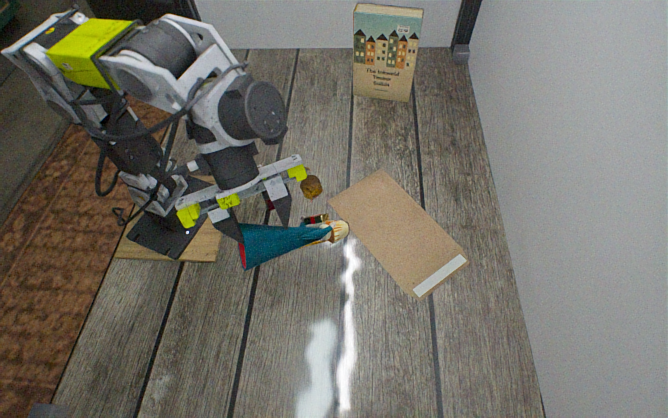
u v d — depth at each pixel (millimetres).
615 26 409
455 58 970
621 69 398
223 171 413
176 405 569
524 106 633
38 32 407
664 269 336
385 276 667
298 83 975
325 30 1008
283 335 619
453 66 980
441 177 782
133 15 1845
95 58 343
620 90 399
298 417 552
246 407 563
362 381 574
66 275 1487
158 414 564
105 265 1502
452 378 570
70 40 374
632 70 382
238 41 1054
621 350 387
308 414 554
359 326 621
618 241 396
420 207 743
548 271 540
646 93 362
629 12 388
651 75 357
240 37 1042
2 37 2441
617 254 397
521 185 637
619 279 393
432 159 810
